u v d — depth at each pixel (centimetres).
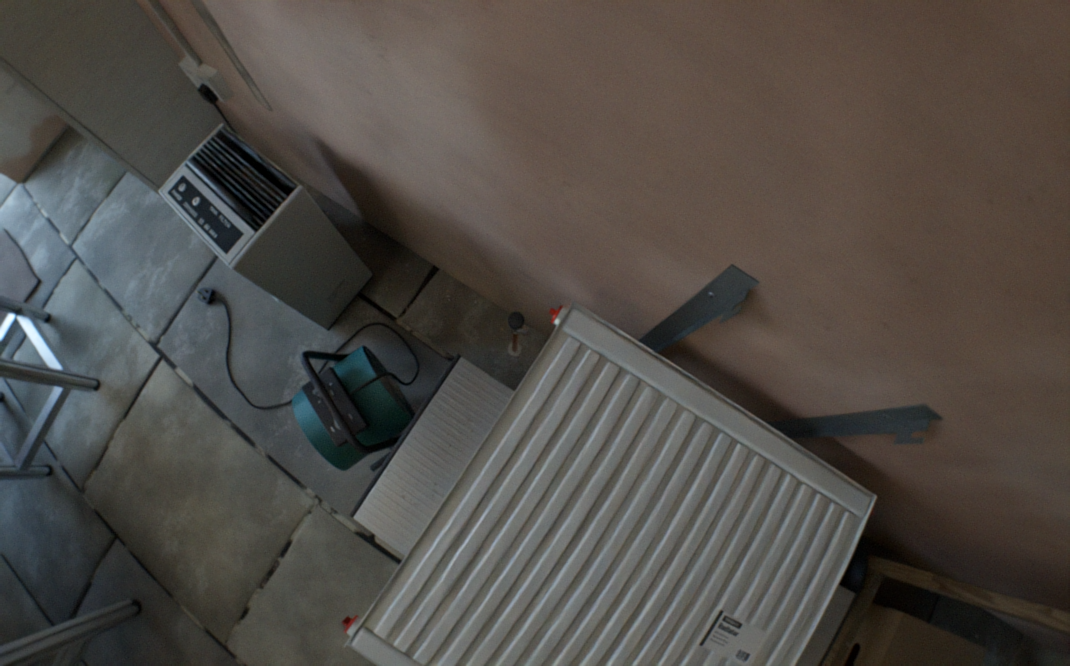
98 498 103.2
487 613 54.0
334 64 56.0
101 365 114.5
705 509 58.5
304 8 46.9
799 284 40.9
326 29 48.9
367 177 92.2
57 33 62.6
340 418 81.7
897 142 22.5
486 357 119.7
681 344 72.2
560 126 42.9
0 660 52.0
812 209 32.1
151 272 123.5
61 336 116.3
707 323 56.4
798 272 39.5
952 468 48.0
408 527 62.0
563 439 60.8
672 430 62.0
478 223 78.9
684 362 78.3
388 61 48.7
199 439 110.4
